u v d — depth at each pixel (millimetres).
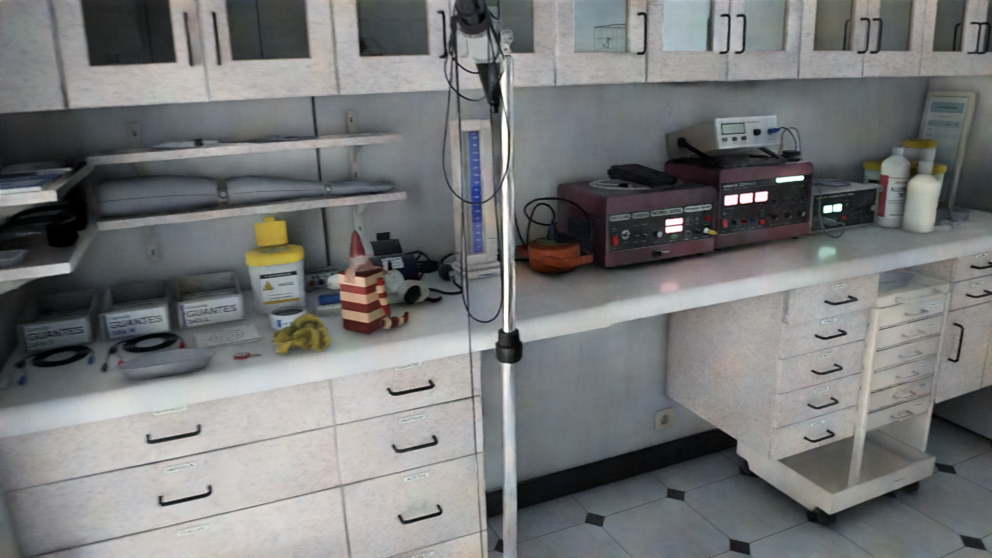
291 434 1508
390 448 1605
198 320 1639
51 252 1319
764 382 2122
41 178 1313
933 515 2321
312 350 1480
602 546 2249
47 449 1313
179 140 1769
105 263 1768
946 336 2343
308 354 1458
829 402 2176
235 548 1513
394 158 2002
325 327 1506
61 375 1382
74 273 1745
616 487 2571
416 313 1692
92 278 1764
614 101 2237
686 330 2446
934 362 2330
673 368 2547
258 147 1708
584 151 2238
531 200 2205
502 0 1748
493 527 2365
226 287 1876
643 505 2457
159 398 1324
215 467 1453
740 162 2120
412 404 1600
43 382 1351
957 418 2873
